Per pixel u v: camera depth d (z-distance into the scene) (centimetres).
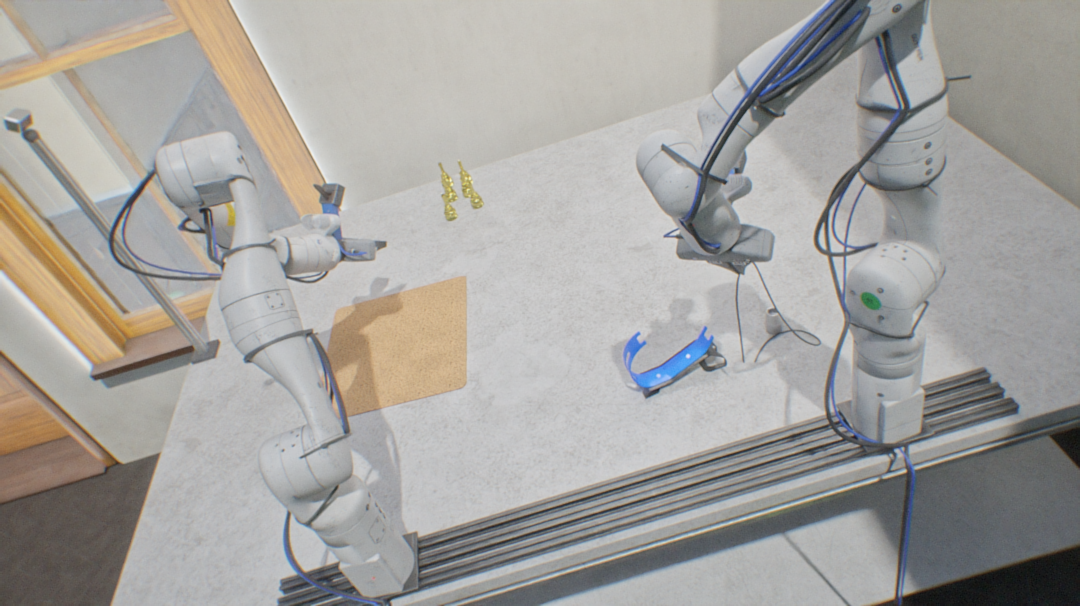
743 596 160.7
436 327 161.7
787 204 163.1
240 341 95.4
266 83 202.7
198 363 174.6
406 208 204.7
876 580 156.2
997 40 187.6
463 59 205.9
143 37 192.8
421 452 135.8
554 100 217.6
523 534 115.1
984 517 160.4
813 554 163.7
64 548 258.0
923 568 155.6
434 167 225.3
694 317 144.0
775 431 117.3
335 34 196.4
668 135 82.9
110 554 250.5
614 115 223.5
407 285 176.8
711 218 89.4
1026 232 138.6
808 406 121.8
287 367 95.1
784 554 165.3
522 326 155.0
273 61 198.3
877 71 77.9
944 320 128.0
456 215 193.7
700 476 115.1
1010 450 170.3
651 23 207.6
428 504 126.5
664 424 126.5
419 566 115.7
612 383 136.5
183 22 191.9
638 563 172.5
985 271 134.0
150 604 125.7
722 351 135.6
